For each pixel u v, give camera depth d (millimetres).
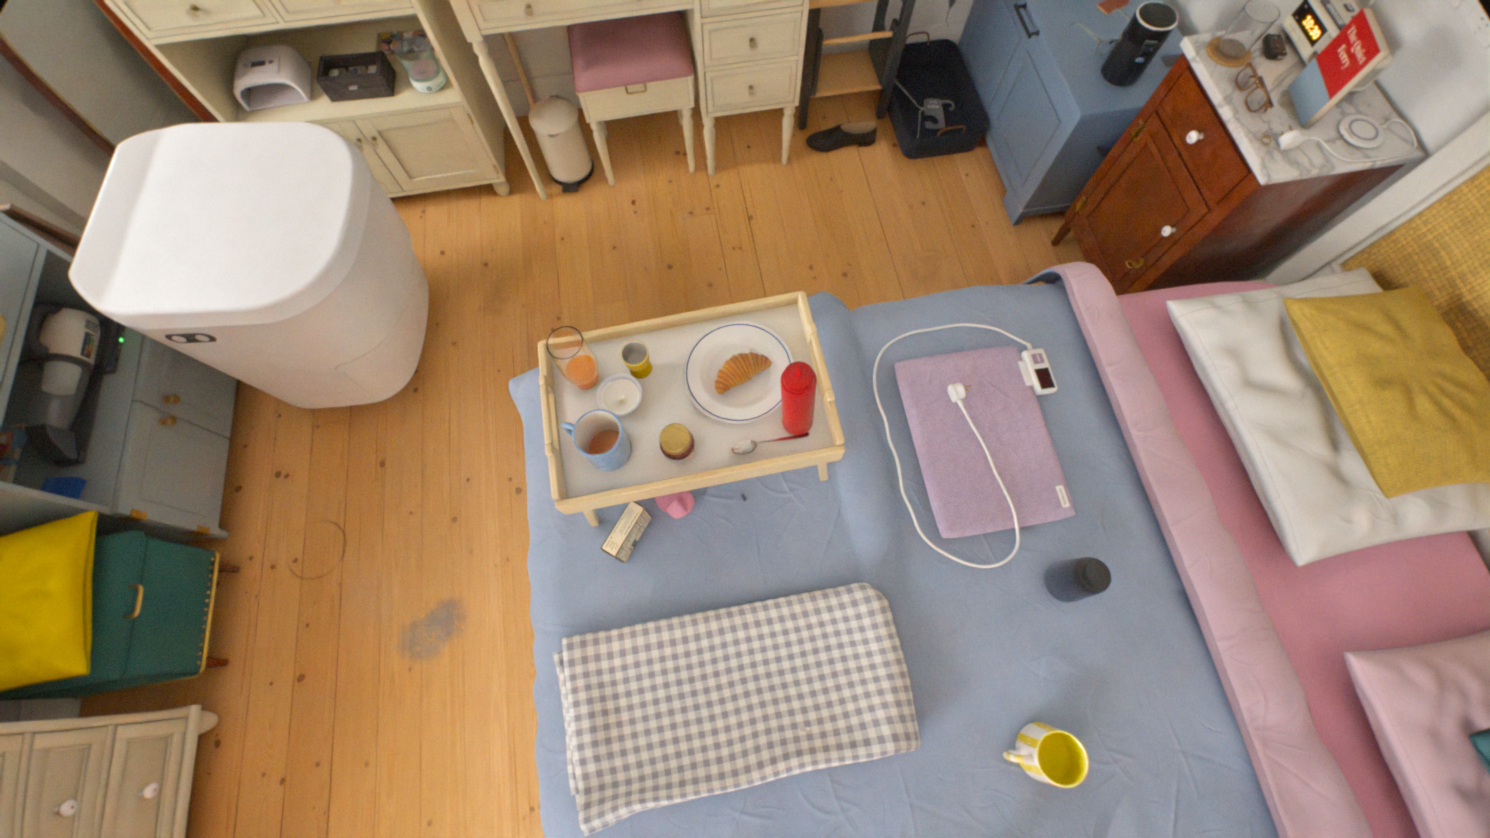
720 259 2140
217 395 1806
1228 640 1141
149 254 1369
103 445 1515
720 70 1859
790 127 2115
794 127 2348
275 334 1423
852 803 1076
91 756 1297
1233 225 1499
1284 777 1077
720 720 1097
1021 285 1481
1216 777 1093
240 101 1795
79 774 1274
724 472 1019
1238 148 1399
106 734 1339
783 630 1144
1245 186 1393
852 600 1147
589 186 2255
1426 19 1308
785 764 1030
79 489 1467
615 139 2332
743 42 1787
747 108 2004
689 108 2009
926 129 2335
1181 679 1138
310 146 1481
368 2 1550
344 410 1952
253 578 1771
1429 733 1075
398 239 1632
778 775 1023
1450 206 1284
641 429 1073
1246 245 1604
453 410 1949
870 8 2234
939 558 1217
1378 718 1116
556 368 1117
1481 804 1027
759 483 1277
